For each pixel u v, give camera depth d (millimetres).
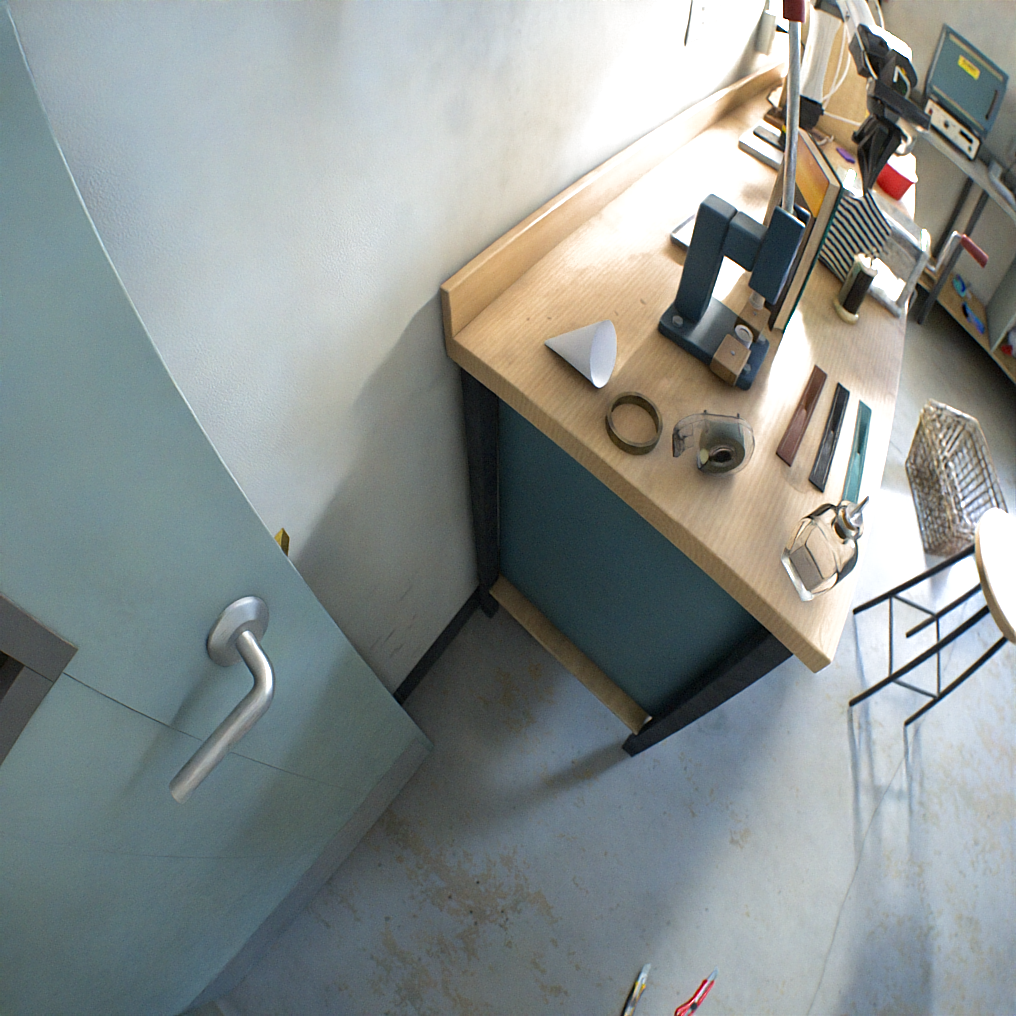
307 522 622
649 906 1059
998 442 1732
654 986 958
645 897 1070
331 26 303
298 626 451
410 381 660
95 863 310
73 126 189
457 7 380
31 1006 250
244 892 659
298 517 602
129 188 249
